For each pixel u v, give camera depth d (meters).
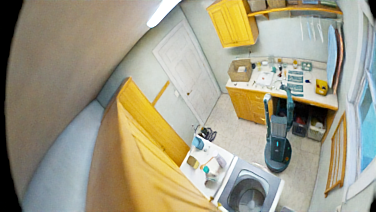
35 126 0.078
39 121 0.096
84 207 0.252
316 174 1.107
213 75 3.333
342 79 0.580
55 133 0.250
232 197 1.383
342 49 0.448
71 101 0.340
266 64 1.876
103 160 0.338
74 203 0.213
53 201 0.115
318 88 0.959
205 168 1.253
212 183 1.367
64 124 0.360
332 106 0.781
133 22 0.572
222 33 1.828
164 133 1.710
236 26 1.566
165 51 2.292
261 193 1.395
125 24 0.460
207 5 1.929
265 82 1.683
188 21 2.516
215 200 1.221
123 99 1.262
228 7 1.429
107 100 1.679
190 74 2.797
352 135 0.313
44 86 0.090
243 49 2.125
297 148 1.579
